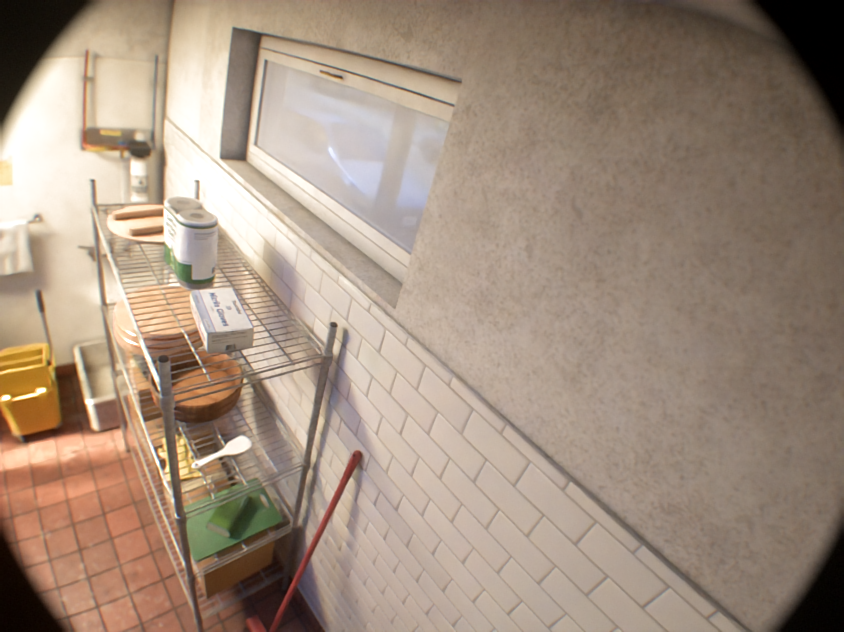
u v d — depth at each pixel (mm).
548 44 590
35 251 2024
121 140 2047
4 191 1747
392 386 1020
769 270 448
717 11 398
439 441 926
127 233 1365
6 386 1803
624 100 531
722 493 525
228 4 1358
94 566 1683
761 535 490
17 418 1916
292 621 1801
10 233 1818
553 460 720
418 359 931
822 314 413
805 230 412
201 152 1739
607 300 605
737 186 457
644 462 603
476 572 915
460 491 905
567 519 715
